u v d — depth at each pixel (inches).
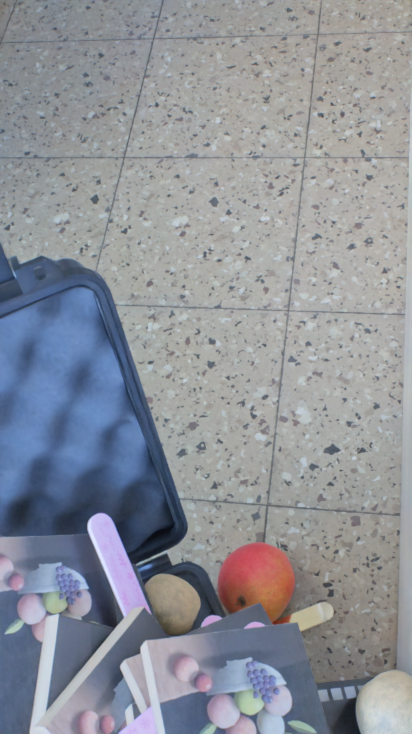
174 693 17.55
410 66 41.70
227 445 32.56
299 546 30.15
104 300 18.55
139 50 45.12
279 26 44.55
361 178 38.46
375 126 39.98
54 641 19.30
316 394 33.16
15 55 46.33
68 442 21.57
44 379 19.81
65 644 19.41
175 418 33.48
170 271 37.25
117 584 20.71
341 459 31.62
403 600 26.69
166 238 38.24
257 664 18.55
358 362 33.63
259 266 36.72
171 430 33.23
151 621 20.35
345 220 37.36
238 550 27.80
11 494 21.88
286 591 27.17
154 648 17.99
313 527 30.43
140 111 42.71
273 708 18.11
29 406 20.55
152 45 45.18
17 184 41.28
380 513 30.36
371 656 27.93
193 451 32.63
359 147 39.44
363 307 34.91
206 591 24.97
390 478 30.98
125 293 36.97
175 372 34.56
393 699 18.66
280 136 40.49
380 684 19.17
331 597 29.08
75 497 22.78
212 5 46.20
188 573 25.65
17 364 19.13
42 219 39.87
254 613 20.15
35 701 19.11
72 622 19.72
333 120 40.55
